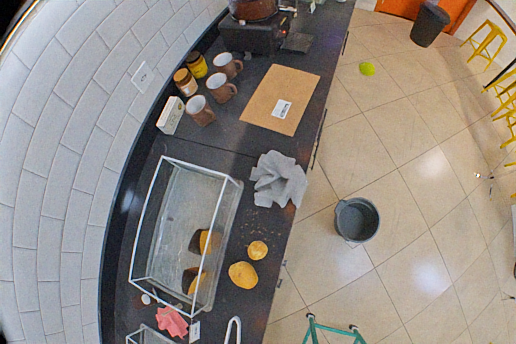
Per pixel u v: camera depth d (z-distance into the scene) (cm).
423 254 154.3
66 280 26.9
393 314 140.6
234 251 59.2
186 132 67.2
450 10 193.2
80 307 30.5
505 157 190.1
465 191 171.9
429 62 212.6
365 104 184.1
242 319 54.1
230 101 71.5
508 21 124.9
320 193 160.1
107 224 47.7
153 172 62.6
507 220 169.3
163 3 41.1
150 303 47.8
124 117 48.2
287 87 74.2
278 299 138.3
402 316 140.4
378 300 143.0
